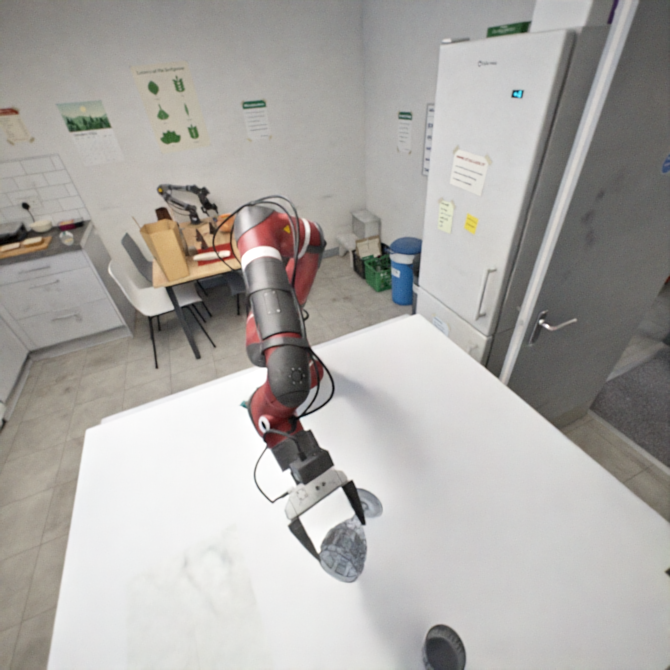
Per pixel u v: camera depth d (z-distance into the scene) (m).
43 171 2.664
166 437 1.257
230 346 2.882
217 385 1.450
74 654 0.793
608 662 0.722
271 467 1.132
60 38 2.335
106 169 2.817
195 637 0.801
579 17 1.085
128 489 1.106
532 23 1.205
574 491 1.003
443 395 1.321
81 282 2.660
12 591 1.574
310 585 0.866
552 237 1.061
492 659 0.738
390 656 0.753
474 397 1.302
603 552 0.878
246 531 0.979
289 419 0.672
